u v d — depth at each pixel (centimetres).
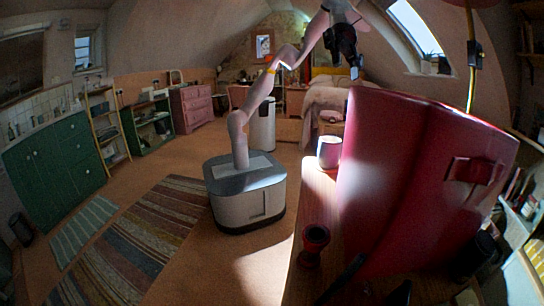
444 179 10.2
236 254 78.1
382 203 15.9
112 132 145.3
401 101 12.7
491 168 6.3
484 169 7.1
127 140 186.2
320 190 45.0
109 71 134.0
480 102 47.4
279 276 66.3
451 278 12.3
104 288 40.4
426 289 13.8
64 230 59.1
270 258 76.0
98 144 123.4
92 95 122.9
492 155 6.9
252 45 354.1
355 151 28.1
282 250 80.3
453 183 10.2
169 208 107.2
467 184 9.6
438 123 8.6
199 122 291.2
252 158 109.4
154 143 208.5
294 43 334.5
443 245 14.0
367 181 21.5
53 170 62.7
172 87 268.5
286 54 61.3
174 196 120.0
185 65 281.1
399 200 12.8
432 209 12.0
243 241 86.2
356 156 27.4
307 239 21.0
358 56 36.1
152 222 92.9
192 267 68.5
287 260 74.4
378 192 17.5
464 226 11.5
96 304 29.4
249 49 364.1
